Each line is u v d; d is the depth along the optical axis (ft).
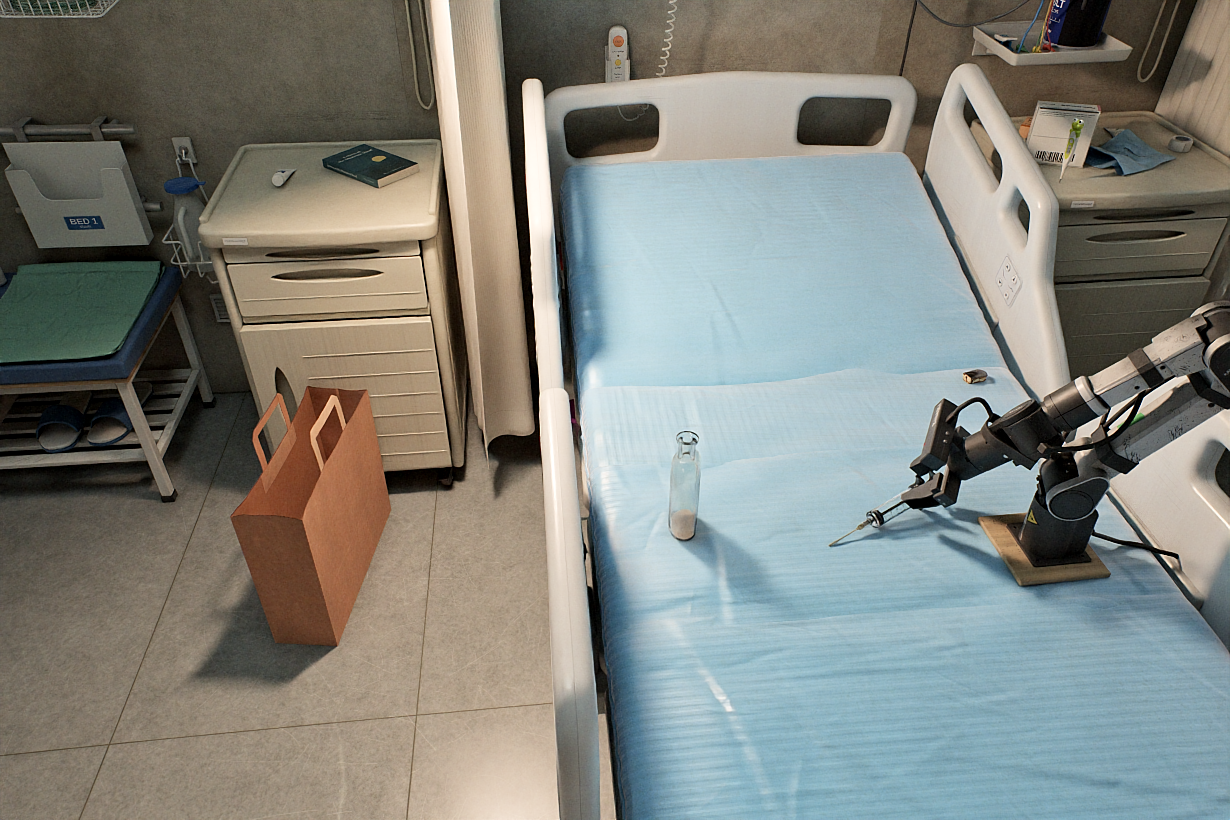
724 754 3.757
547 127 7.334
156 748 6.090
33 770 5.979
